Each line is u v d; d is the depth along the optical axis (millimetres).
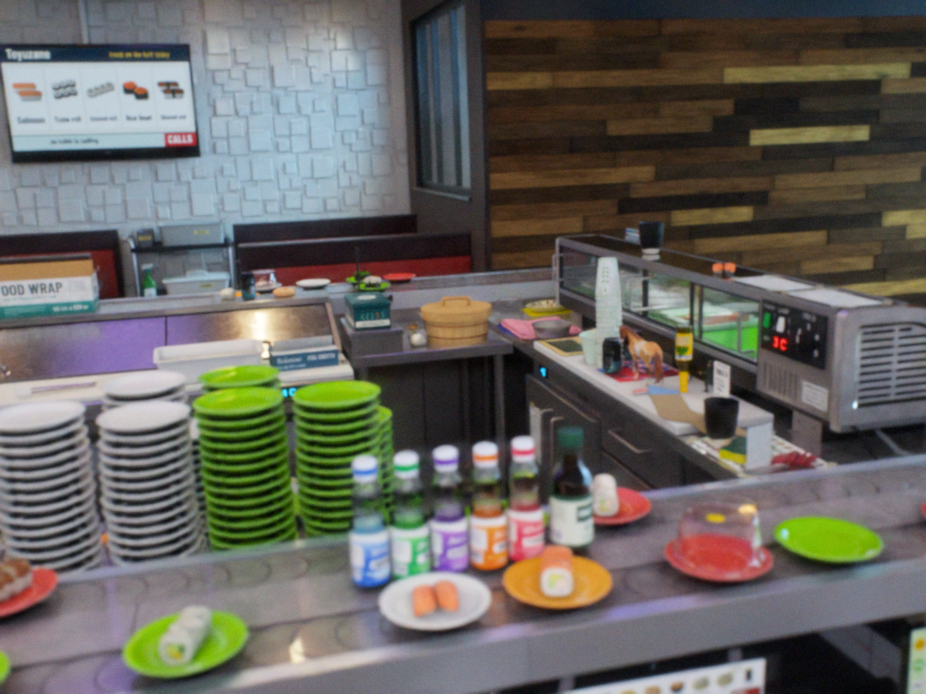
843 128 6369
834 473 1740
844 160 6421
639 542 1473
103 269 7352
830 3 6153
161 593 1372
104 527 2022
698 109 6074
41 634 1263
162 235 7158
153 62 7214
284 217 7818
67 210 7360
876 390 2093
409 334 3643
